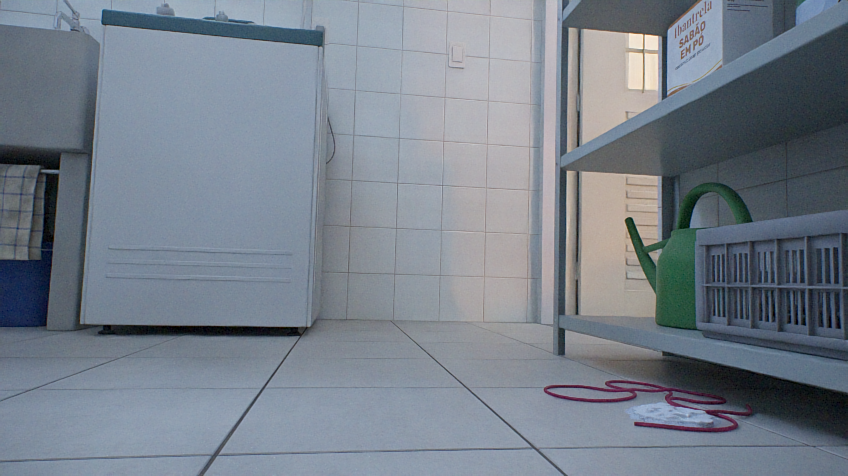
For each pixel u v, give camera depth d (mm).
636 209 2439
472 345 1523
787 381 1083
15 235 1603
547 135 2471
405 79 2438
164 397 784
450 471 510
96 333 1574
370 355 1265
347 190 2364
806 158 1060
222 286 1572
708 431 679
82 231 1640
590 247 2398
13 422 641
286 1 2380
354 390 865
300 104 1643
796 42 672
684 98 887
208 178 1587
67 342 1362
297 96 1643
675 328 1038
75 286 1622
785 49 688
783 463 569
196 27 1612
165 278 1548
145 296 1539
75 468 496
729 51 989
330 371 1034
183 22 1608
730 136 1058
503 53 2518
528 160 2500
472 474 504
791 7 1113
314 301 1780
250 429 631
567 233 2417
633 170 1388
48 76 1610
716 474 527
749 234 764
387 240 2375
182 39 1604
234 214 1591
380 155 2397
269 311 1587
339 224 2348
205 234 1575
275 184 1615
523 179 2490
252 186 1605
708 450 604
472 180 2453
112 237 1537
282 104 1635
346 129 2382
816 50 675
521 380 997
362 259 2353
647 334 964
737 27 993
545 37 2503
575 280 2420
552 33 2509
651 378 1065
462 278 2415
